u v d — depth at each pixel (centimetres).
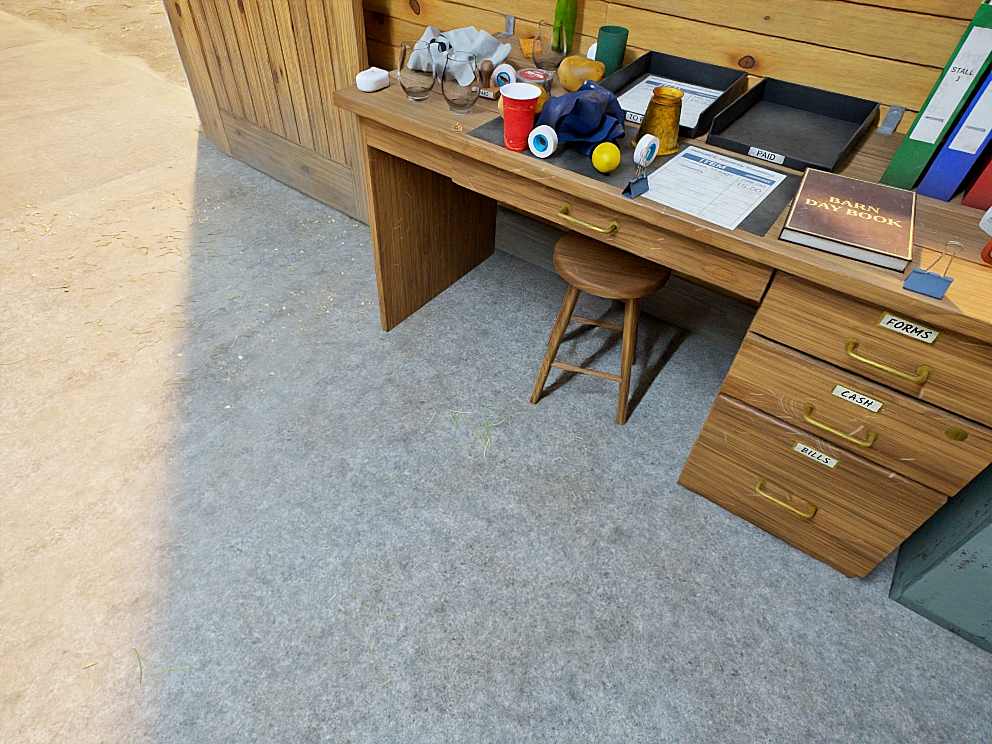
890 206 104.3
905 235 97.4
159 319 190.6
